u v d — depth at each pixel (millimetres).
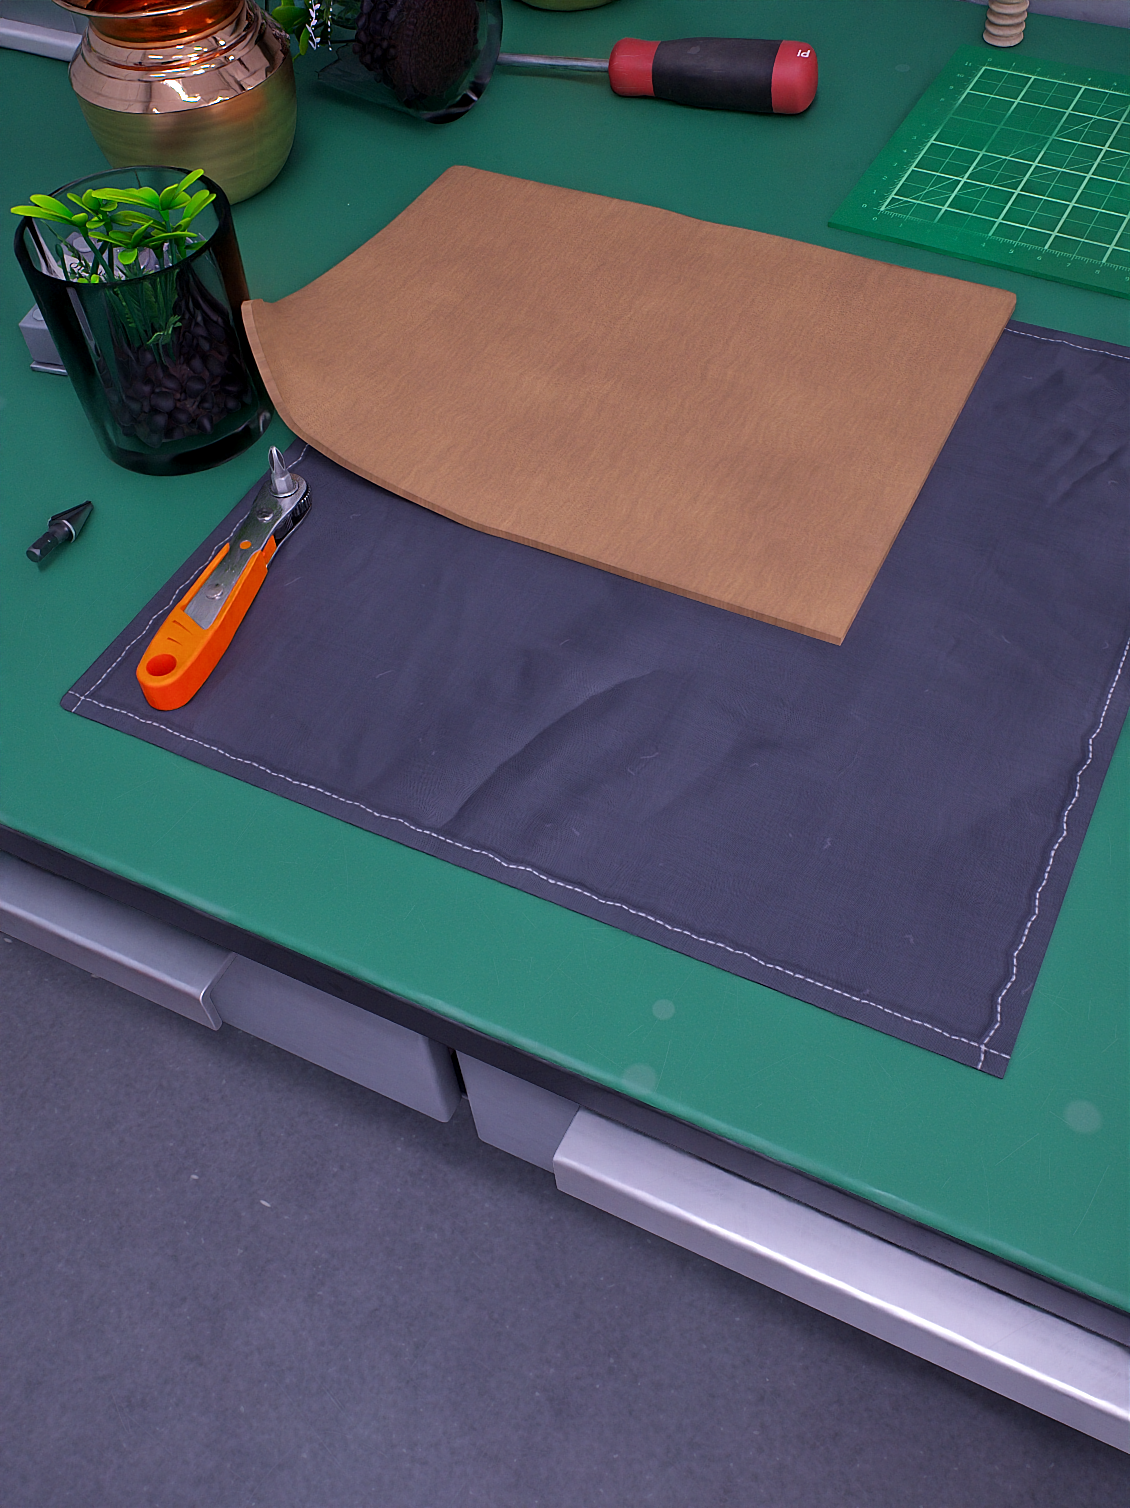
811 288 639
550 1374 1144
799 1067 422
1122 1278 381
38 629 547
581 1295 1180
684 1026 432
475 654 526
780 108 728
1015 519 552
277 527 555
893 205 679
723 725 499
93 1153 1278
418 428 591
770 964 442
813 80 721
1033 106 724
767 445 578
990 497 560
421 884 468
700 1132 417
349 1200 1239
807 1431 1108
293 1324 1179
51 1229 1239
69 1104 1308
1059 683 502
